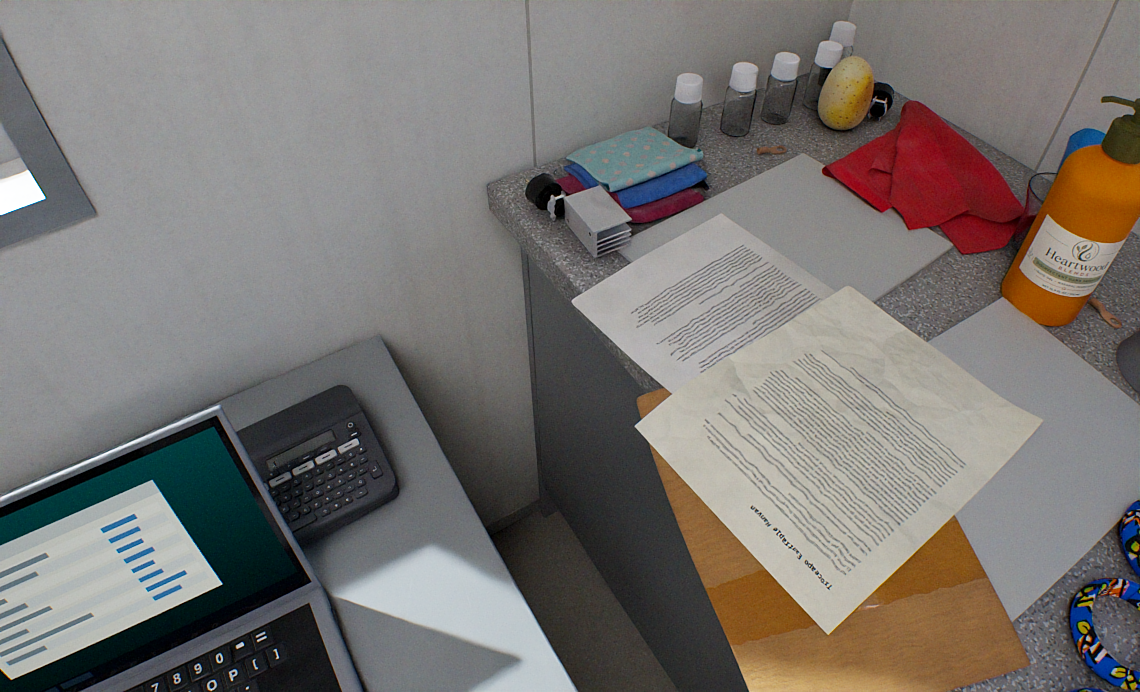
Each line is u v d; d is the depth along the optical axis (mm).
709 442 551
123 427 770
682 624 927
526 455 1305
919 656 424
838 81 832
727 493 524
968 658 418
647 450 796
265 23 584
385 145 726
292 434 706
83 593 512
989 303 658
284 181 690
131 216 625
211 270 708
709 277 685
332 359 846
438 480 723
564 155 870
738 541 517
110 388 728
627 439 840
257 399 804
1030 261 617
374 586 642
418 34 667
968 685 413
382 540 676
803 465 526
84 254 621
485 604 629
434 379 1016
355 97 674
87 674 538
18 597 486
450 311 941
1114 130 520
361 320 865
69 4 490
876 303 662
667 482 561
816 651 466
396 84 688
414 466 736
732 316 646
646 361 615
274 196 694
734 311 651
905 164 802
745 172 823
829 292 666
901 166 800
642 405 593
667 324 643
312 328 831
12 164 614
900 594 450
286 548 592
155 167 610
